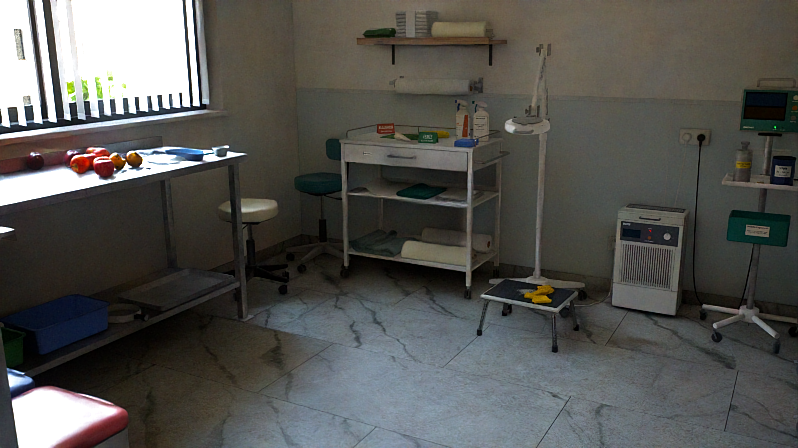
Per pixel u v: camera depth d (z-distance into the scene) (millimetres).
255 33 4693
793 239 3814
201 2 4311
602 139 4175
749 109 3435
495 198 4576
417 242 4479
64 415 1814
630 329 3792
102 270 3850
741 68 3756
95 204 3764
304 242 5385
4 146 3298
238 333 3776
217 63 4451
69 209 3632
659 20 3893
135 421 2911
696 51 3840
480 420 2900
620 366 3367
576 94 4192
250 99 4723
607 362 3409
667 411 2960
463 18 4418
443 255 4352
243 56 4618
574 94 4197
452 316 3988
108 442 1790
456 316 3986
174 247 4134
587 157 4240
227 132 4568
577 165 4279
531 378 3255
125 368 3383
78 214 3681
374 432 2817
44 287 3558
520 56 4301
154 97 4121
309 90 5069
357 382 3229
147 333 3785
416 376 3282
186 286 3826
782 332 3740
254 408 3007
